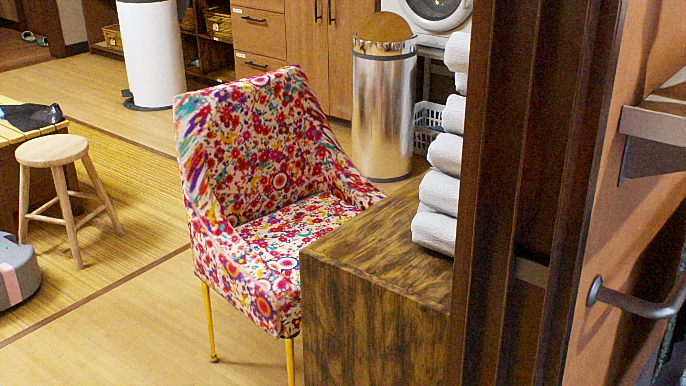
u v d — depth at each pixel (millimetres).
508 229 778
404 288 926
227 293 1802
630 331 1130
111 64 5062
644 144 772
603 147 713
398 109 3097
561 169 710
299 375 2067
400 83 3046
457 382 885
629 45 687
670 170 764
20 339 2231
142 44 3989
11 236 2536
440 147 984
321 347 1063
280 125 2022
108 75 4817
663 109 757
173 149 3624
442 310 880
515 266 772
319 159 2153
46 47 5514
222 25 4274
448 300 900
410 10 3210
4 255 2391
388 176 3234
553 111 693
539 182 732
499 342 812
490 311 837
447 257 994
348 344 1019
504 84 716
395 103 3079
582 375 934
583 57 628
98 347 2192
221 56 4639
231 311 2355
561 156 705
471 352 870
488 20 678
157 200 3102
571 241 733
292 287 1682
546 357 809
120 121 4004
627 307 816
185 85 4272
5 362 2132
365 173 3255
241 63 4148
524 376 840
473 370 890
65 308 2379
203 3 4397
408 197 1164
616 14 621
